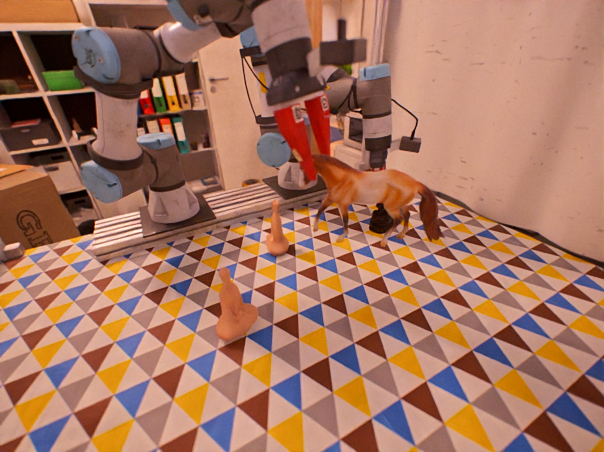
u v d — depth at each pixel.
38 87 2.122
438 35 0.775
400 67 0.925
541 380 0.403
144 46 0.469
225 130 2.624
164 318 0.528
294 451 0.344
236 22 0.407
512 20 0.631
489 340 0.460
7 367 0.456
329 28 7.343
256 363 0.444
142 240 0.707
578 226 0.620
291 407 0.386
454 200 0.951
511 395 0.388
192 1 0.338
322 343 0.469
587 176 0.589
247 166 2.924
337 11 7.591
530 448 0.336
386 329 0.487
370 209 0.850
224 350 0.465
